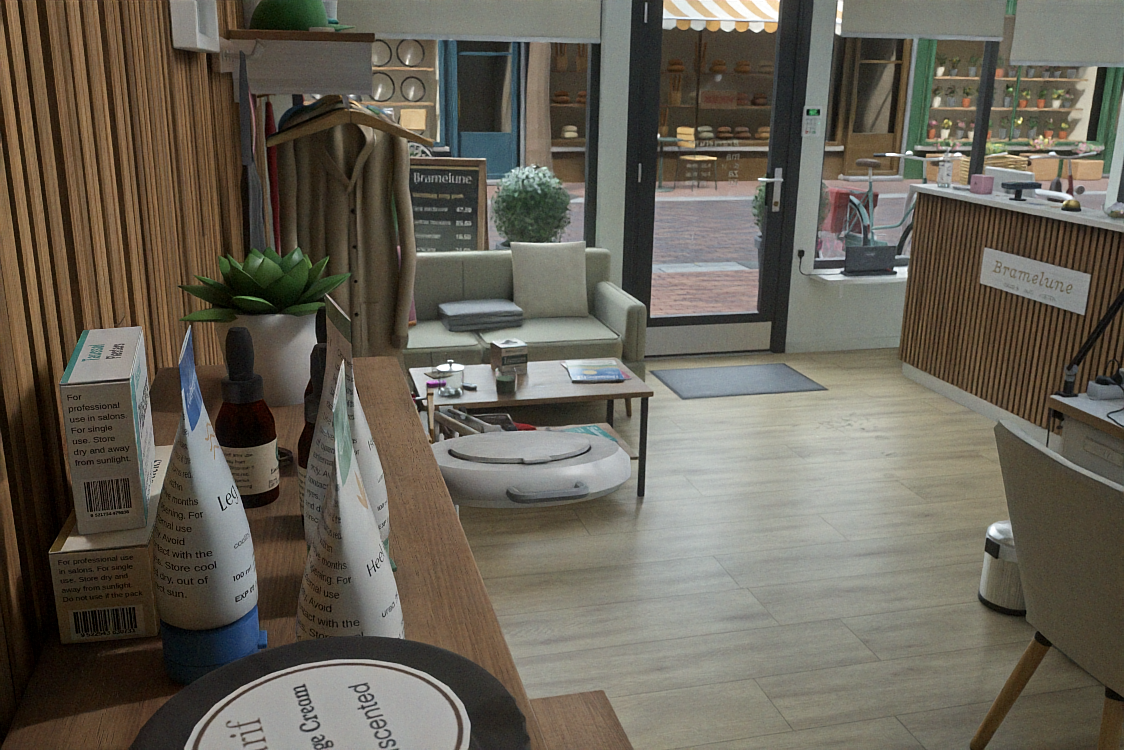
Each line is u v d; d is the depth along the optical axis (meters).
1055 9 6.103
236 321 0.735
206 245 1.481
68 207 0.580
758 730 2.682
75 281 0.592
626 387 4.049
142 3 0.939
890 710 2.776
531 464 0.905
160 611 0.414
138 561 0.443
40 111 0.516
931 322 5.555
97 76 0.688
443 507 0.594
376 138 2.888
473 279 5.278
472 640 0.456
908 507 4.085
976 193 5.185
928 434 4.923
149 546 0.445
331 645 0.306
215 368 0.858
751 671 2.946
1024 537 2.388
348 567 0.342
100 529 0.451
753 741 2.637
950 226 5.342
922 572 3.551
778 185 6.004
